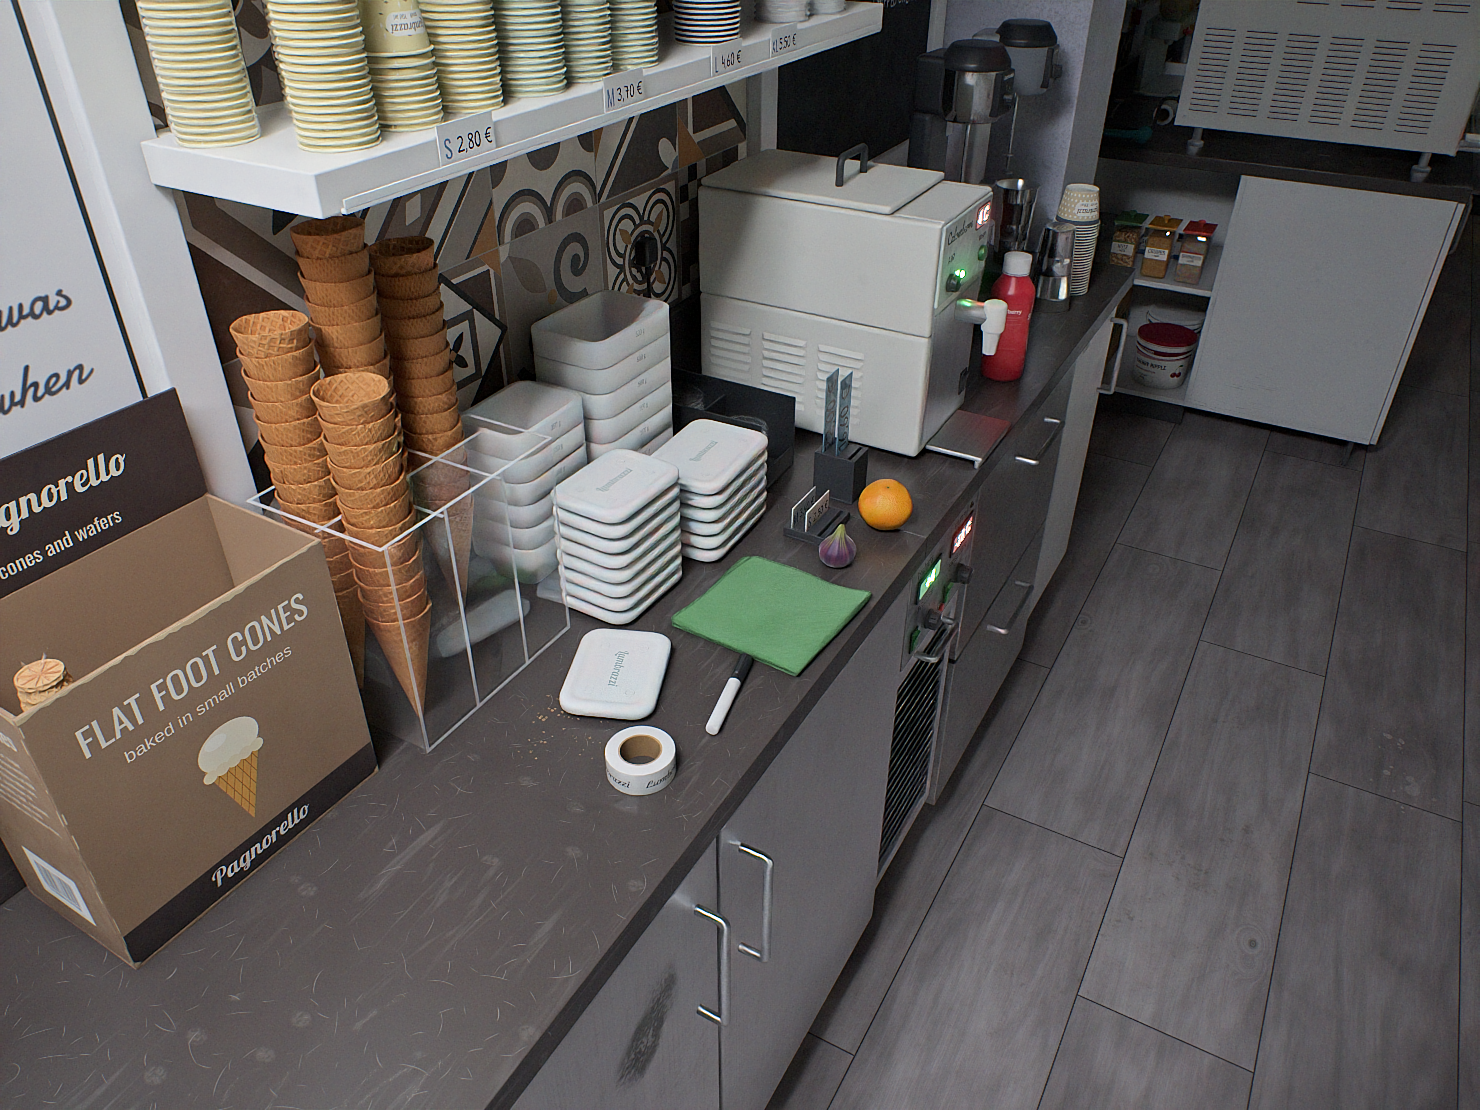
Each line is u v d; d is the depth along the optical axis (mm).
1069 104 2424
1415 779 2431
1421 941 2078
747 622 1377
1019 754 2497
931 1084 1842
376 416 1016
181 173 928
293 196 873
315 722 1074
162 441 1020
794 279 1683
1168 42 4052
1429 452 3698
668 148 1687
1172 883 2192
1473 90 3033
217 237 1056
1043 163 2513
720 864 1201
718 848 1186
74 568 982
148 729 909
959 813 2348
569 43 1124
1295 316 3455
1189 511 3381
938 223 1533
